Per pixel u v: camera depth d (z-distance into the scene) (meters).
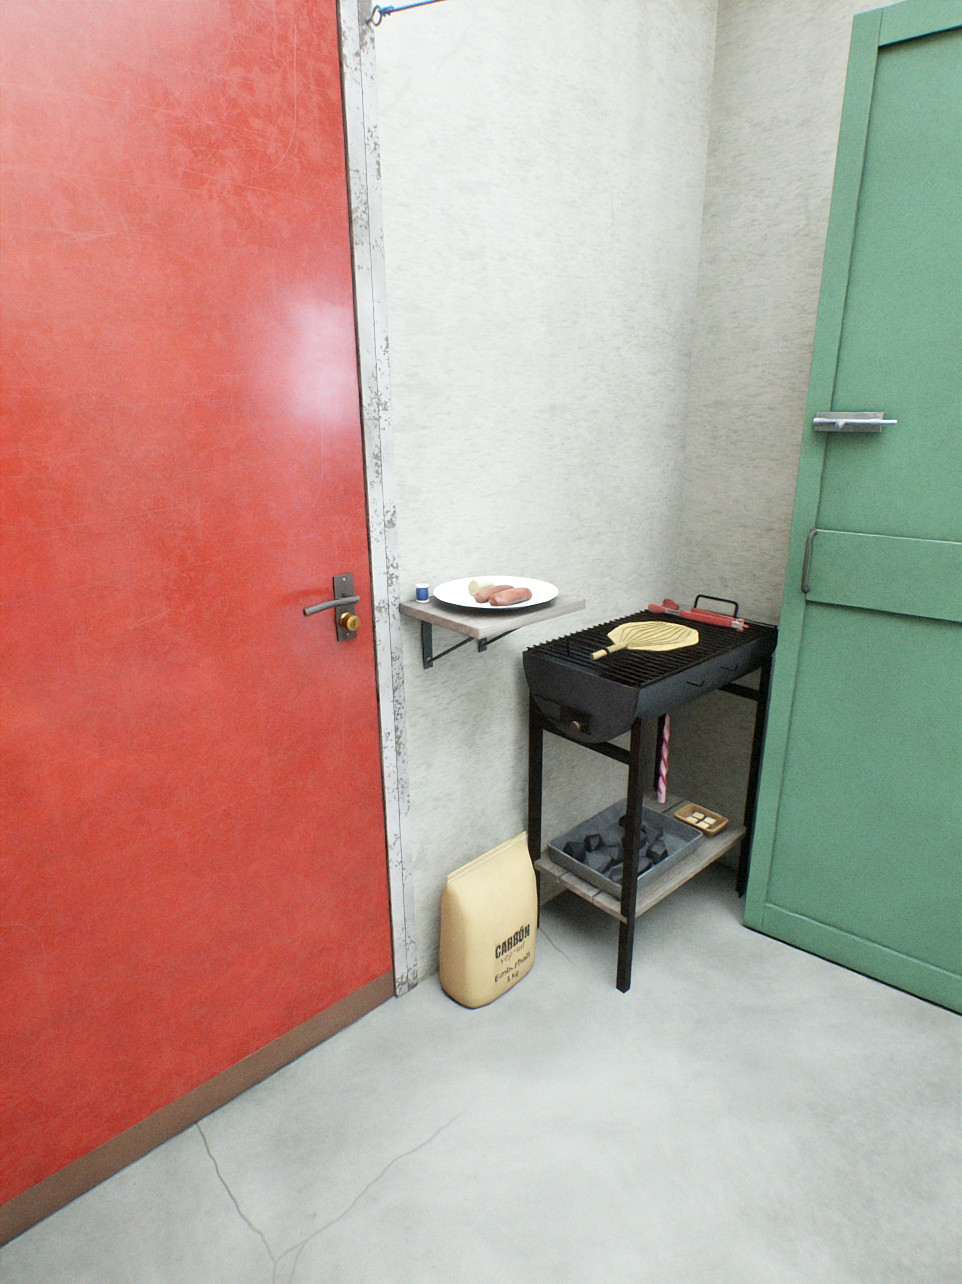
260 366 1.241
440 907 1.854
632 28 1.615
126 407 1.120
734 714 2.173
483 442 1.602
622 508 1.974
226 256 1.166
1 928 1.171
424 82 1.321
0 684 1.092
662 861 1.882
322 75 1.200
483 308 1.520
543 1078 1.604
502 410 1.617
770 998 1.807
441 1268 1.258
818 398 1.593
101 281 1.061
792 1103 1.541
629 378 1.873
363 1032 1.725
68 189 1.011
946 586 1.537
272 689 1.396
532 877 1.836
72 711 1.168
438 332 1.461
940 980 1.751
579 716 1.694
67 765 1.181
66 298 1.038
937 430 1.487
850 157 1.450
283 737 1.436
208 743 1.335
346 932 1.662
